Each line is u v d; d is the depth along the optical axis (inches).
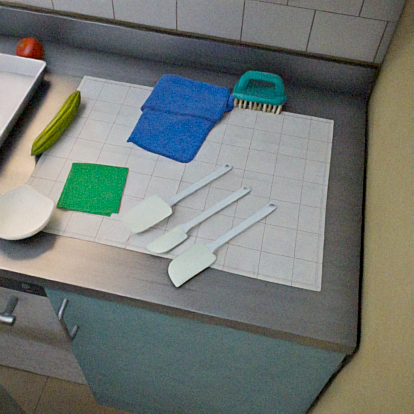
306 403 44.27
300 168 41.89
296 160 42.39
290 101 46.68
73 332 41.15
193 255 36.17
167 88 46.30
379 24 42.16
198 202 39.45
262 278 35.74
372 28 42.57
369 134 44.50
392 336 27.27
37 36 50.20
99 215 38.39
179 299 34.59
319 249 37.33
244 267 36.21
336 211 39.47
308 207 39.56
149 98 45.37
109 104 45.53
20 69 47.18
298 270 36.22
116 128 43.81
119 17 47.13
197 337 38.08
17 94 45.68
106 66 48.64
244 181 40.84
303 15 43.00
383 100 41.40
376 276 32.93
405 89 34.88
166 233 37.02
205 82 47.80
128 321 38.55
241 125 44.58
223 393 47.06
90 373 51.27
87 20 47.61
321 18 42.86
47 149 42.11
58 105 45.26
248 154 42.59
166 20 46.28
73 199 38.96
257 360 39.04
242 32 45.55
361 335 33.82
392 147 35.35
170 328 37.85
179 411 55.13
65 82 47.09
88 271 35.60
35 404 63.93
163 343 40.53
